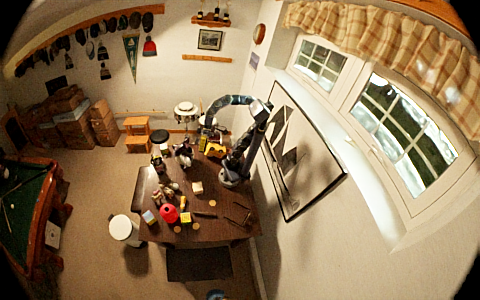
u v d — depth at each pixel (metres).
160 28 1.308
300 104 0.828
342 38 0.517
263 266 1.231
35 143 1.247
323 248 0.585
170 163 1.140
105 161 1.844
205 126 0.692
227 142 2.718
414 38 0.170
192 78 1.941
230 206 1.010
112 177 1.719
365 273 0.329
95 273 0.822
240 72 2.003
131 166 1.934
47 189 0.624
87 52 1.097
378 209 0.398
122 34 1.181
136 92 1.866
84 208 1.267
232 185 1.096
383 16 0.252
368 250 0.355
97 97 1.678
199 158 1.239
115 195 1.569
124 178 1.774
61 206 0.955
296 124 0.857
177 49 1.581
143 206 0.852
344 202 0.517
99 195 1.477
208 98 2.237
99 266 0.907
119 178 1.748
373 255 0.327
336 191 0.567
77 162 1.635
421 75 0.198
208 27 1.450
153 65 1.652
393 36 0.253
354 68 0.632
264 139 1.317
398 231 0.335
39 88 0.908
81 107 1.446
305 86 1.101
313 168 0.710
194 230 0.842
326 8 0.519
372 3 0.260
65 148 1.685
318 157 0.677
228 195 1.066
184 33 1.444
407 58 0.233
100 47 1.152
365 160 0.594
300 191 0.806
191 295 1.068
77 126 1.473
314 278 0.587
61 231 0.885
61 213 1.032
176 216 0.828
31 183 0.530
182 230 0.823
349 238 0.456
